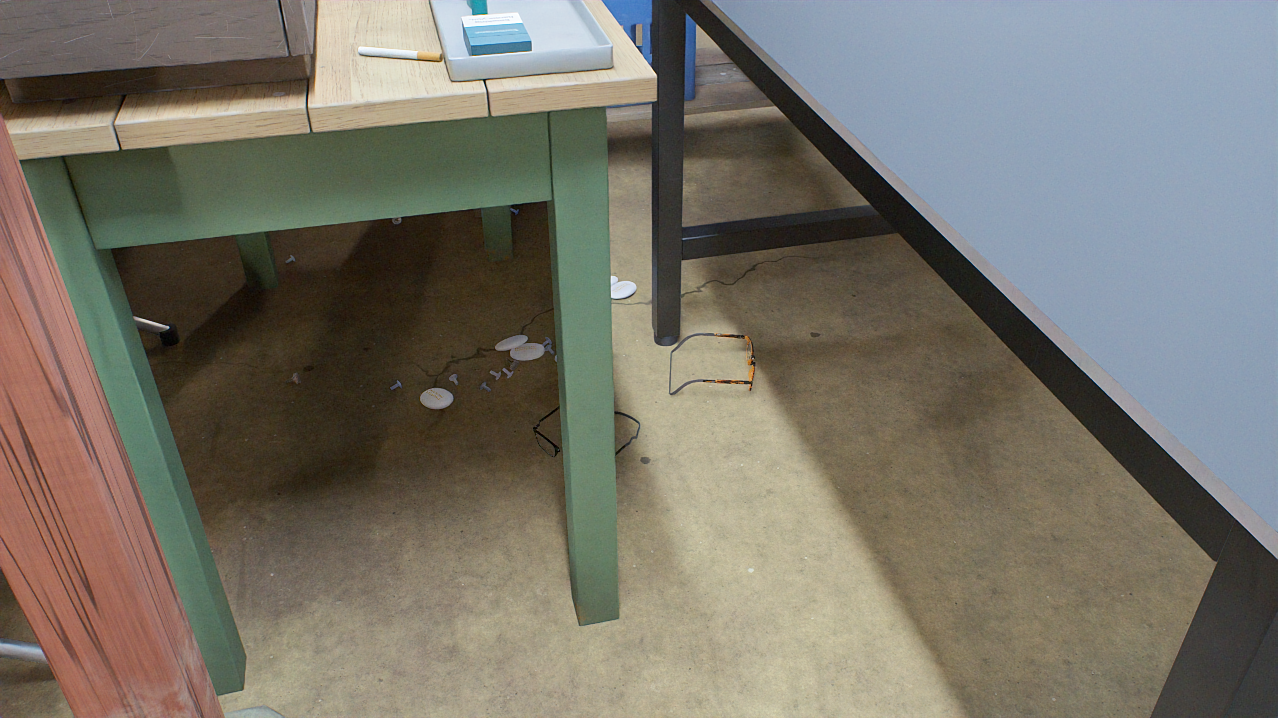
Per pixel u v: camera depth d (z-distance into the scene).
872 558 1.505
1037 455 1.692
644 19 2.355
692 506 1.596
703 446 1.714
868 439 1.728
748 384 1.800
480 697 1.310
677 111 1.697
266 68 0.932
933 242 0.859
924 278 2.158
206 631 1.249
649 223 2.364
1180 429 0.581
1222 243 0.531
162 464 1.105
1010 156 0.705
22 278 0.706
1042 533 1.546
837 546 1.525
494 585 1.465
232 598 1.447
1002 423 1.761
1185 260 0.559
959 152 0.768
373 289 2.129
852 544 1.528
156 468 1.106
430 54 0.982
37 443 0.761
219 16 0.846
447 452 1.704
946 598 1.442
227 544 1.533
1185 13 0.533
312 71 0.965
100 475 0.806
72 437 0.765
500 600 1.442
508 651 1.370
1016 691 1.315
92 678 0.898
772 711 1.292
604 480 1.267
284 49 0.872
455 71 0.933
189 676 0.973
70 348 0.780
